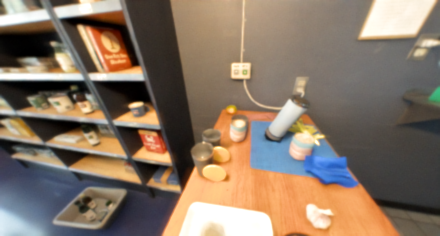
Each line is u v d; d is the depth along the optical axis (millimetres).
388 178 1050
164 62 766
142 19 594
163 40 743
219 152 545
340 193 438
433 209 1101
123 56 820
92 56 719
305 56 769
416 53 656
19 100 1113
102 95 806
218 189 468
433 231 1039
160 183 1240
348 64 744
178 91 942
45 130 1270
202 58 904
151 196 1342
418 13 585
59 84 1327
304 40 733
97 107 1039
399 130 857
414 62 680
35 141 1300
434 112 668
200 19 792
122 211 1262
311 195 436
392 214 1151
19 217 1252
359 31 667
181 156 1066
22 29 875
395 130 862
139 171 1142
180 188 1131
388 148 931
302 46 749
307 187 461
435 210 1102
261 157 590
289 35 737
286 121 580
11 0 690
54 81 1302
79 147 1188
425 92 727
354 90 800
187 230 358
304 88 852
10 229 1168
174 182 1185
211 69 928
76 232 1129
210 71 936
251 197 438
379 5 598
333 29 685
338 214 385
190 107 1130
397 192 1098
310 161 526
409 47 656
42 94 1176
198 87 1019
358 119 878
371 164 1022
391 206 1184
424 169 949
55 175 1670
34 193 1464
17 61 1088
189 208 396
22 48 1107
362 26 656
